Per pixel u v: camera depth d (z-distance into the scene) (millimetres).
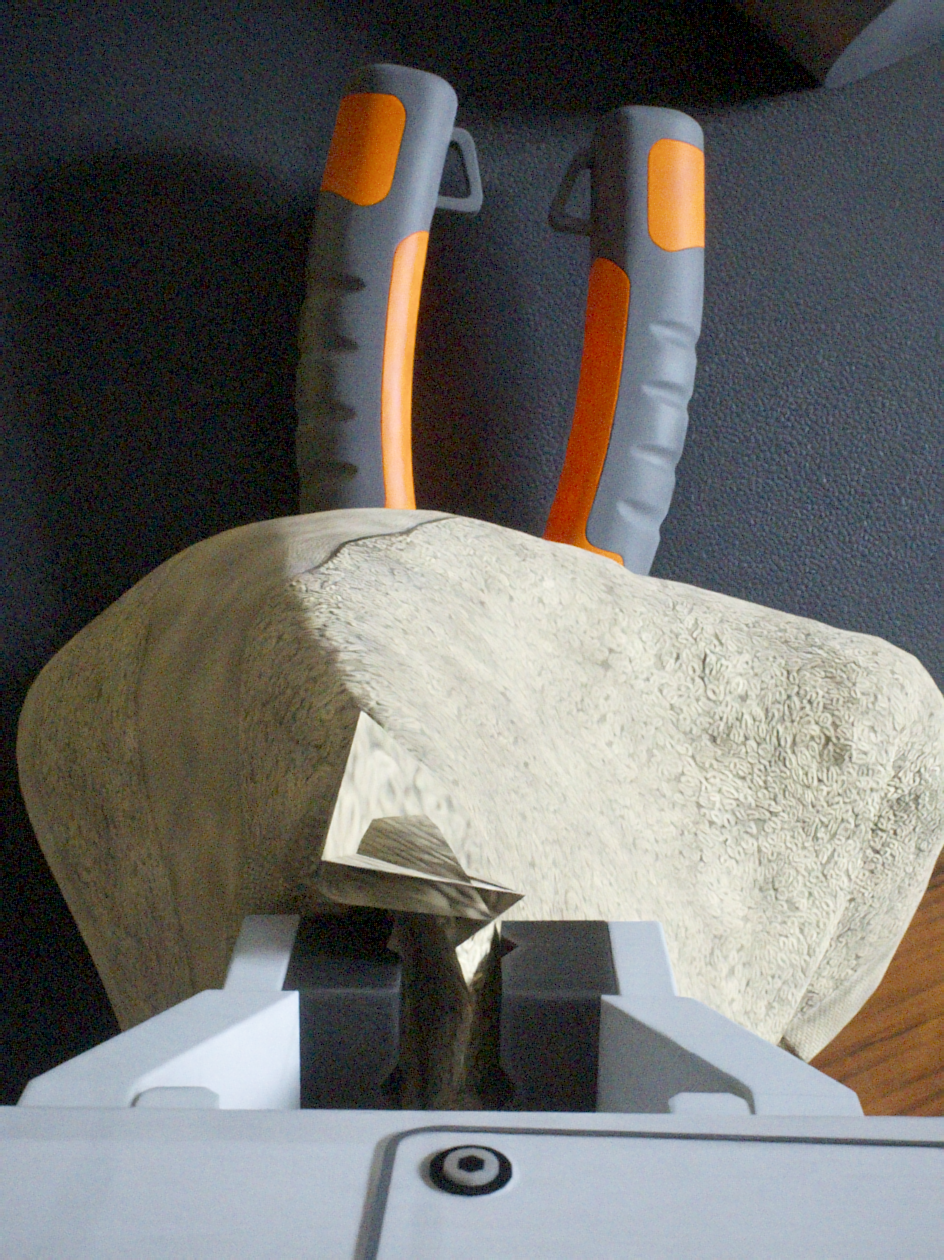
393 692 173
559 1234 91
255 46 308
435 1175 96
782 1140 101
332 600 197
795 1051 297
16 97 300
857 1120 104
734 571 308
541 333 308
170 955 220
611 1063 136
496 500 303
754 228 317
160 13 306
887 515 313
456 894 138
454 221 309
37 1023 281
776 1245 91
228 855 191
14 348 295
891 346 318
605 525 280
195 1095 118
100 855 242
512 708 205
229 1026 129
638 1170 97
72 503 293
